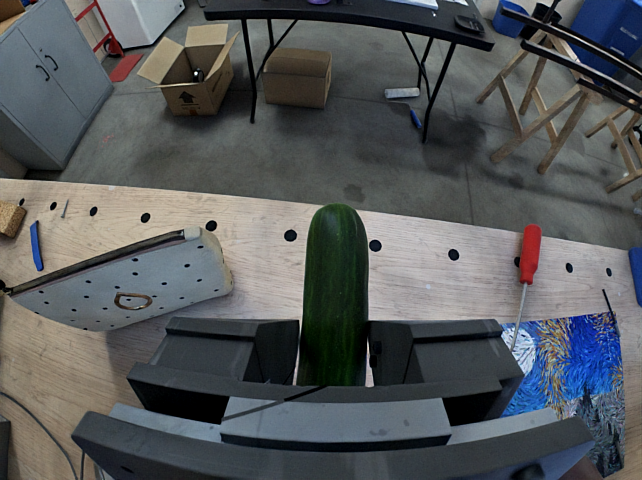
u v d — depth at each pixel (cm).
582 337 36.1
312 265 15.6
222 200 42.7
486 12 238.7
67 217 40.4
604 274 40.6
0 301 33.3
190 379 5.1
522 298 37.1
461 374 5.6
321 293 14.7
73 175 145.1
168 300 30.0
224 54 139.5
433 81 186.3
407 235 41.8
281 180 147.1
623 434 29.0
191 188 143.5
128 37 184.0
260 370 7.1
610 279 40.2
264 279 38.4
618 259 41.9
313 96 159.4
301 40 199.2
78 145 154.6
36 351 31.2
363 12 92.6
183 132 158.5
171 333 6.8
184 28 209.5
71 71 130.3
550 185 156.8
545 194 153.6
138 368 5.2
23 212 39.5
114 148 153.4
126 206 41.7
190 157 151.2
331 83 178.4
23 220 39.6
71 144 147.4
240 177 147.0
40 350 31.4
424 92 180.3
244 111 165.7
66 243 38.6
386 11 94.3
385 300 38.0
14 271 35.7
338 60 189.5
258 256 39.6
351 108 169.5
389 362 9.2
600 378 33.3
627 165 142.9
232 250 39.7
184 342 6.5
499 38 228.1
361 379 13.6
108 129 159.9
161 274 25.4
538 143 170.7
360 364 13.6
